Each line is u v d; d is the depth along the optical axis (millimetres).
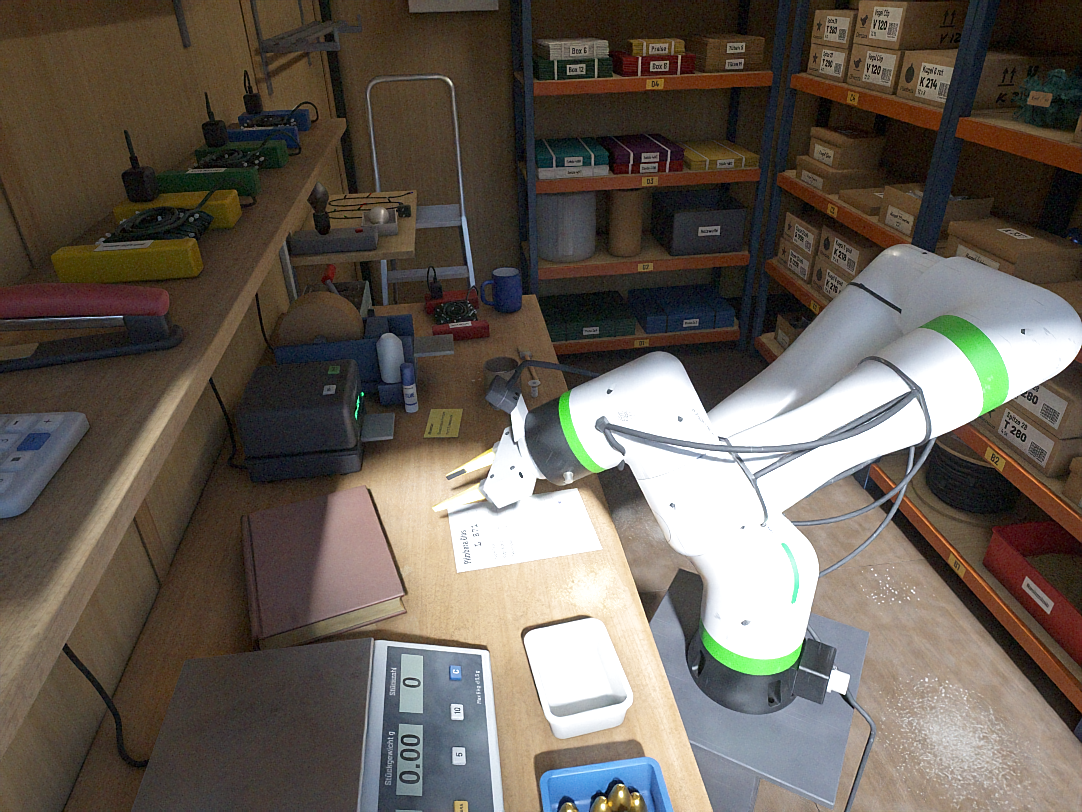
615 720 784
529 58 2767
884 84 2343
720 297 3621
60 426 465
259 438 1152
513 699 831
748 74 2905
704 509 781
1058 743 1730
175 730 701
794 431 805
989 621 2056
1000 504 2232
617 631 913
